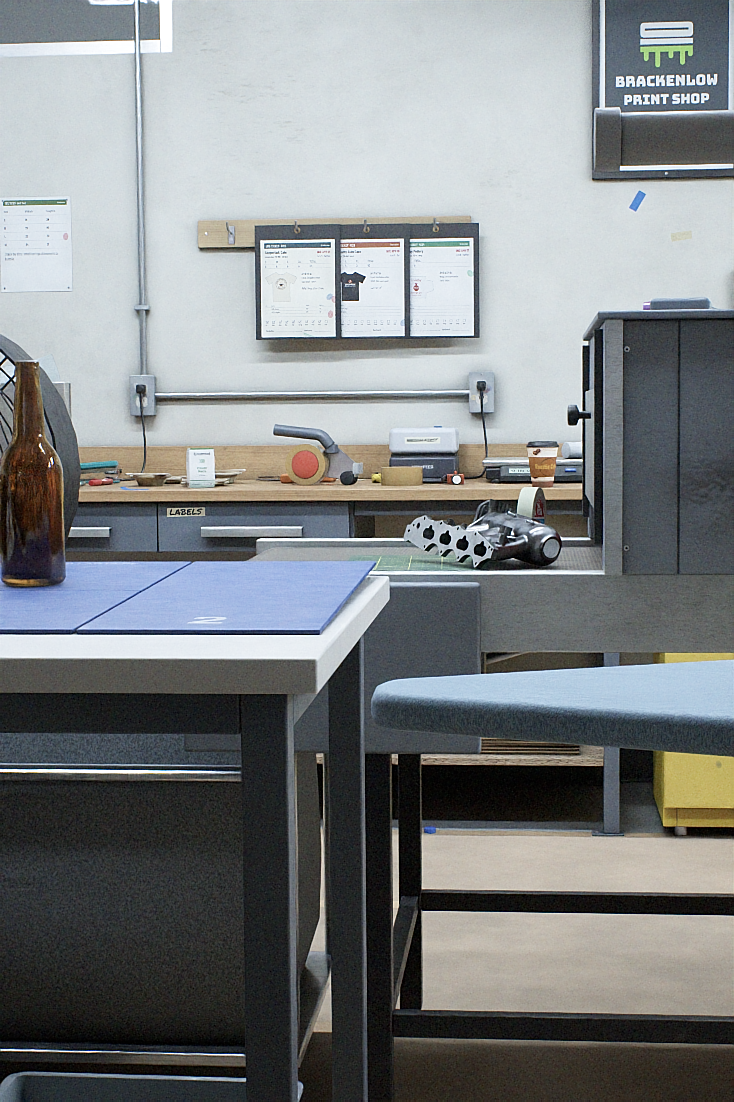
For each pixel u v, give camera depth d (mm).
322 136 5507
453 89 5462
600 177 5429
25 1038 2910
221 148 5536
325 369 5561
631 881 4405
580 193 5454
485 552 2840
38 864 2855
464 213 5488
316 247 5470
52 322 5623
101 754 3345
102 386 5625
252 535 4847
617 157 886
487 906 3394
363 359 5549
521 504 3010
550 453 4799
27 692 1563
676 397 2559
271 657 1544
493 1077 3121
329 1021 3415
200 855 2832
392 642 2631
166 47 5577
